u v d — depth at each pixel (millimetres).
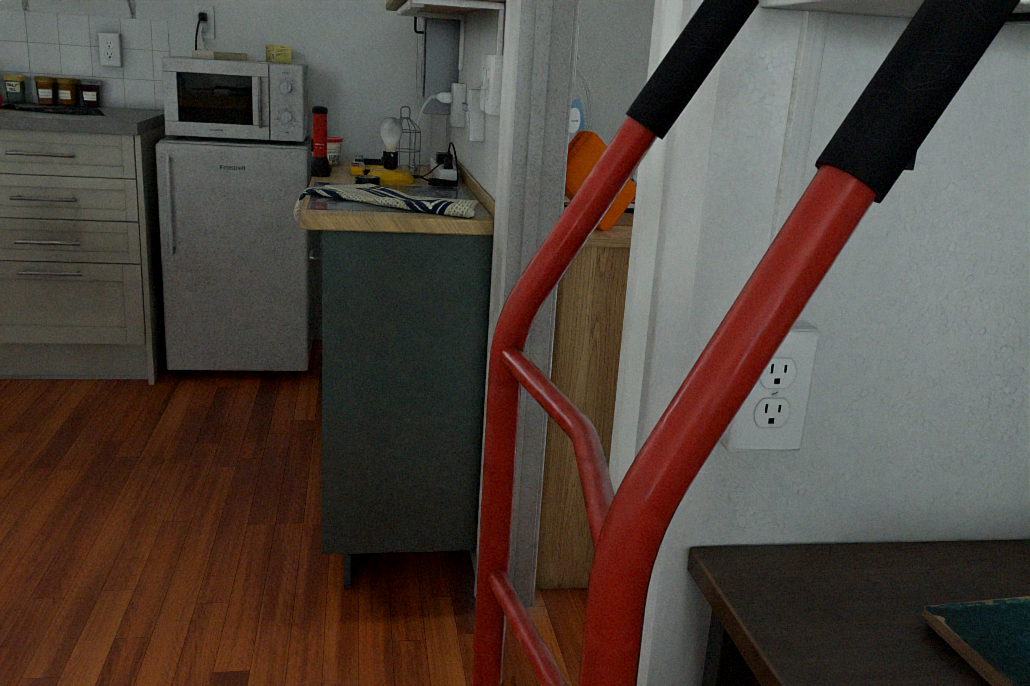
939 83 353
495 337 675
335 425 2033
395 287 1963
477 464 2114
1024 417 940
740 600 829
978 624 786
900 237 860
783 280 364
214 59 3284
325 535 2107
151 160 3257
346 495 2086
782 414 855
